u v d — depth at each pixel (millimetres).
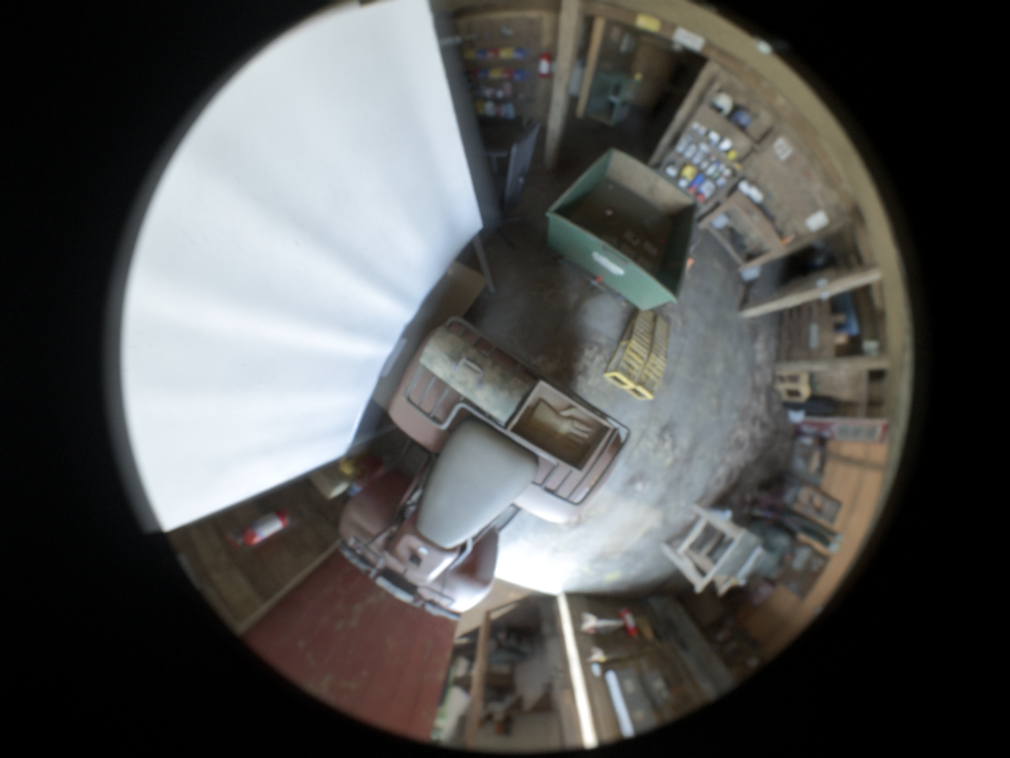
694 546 1306
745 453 1432
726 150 724
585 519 1431
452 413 677
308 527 632
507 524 1158
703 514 1188
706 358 1571
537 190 1757
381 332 629
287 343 280
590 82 1219
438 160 370
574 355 1581
